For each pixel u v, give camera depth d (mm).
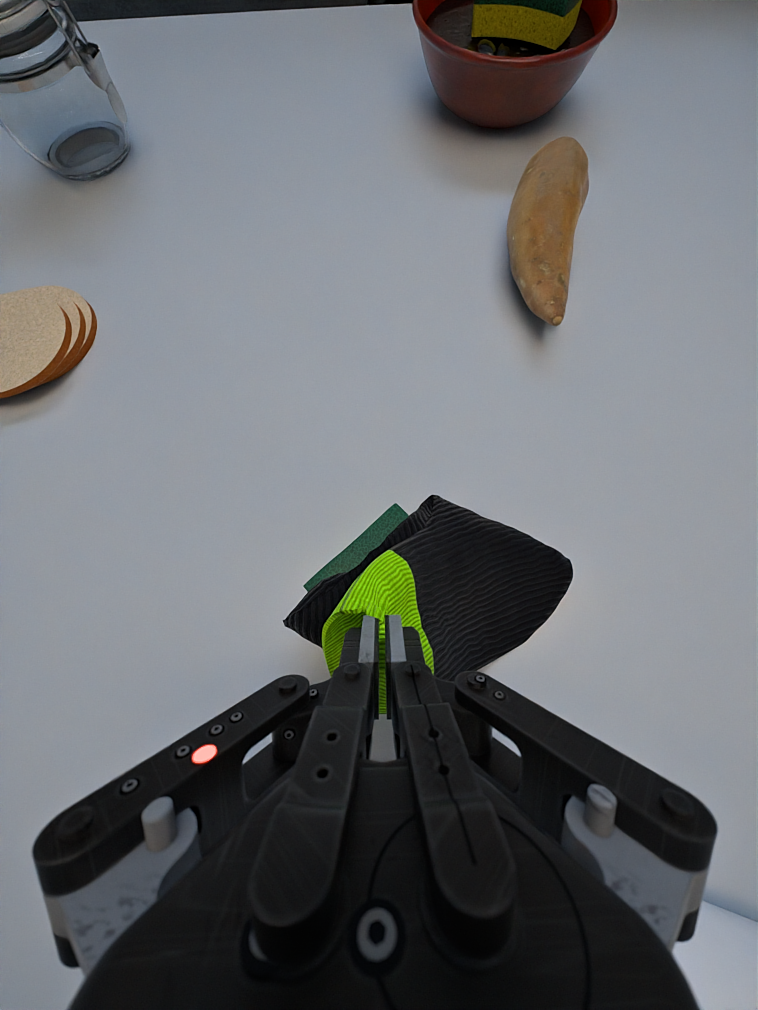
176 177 350
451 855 52
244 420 275
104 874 63
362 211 331
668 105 359
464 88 314
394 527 224
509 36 313
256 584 241
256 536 250
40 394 286
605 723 213
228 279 313
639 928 51
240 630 233
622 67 377
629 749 209
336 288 307
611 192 328
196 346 295
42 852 60
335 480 259
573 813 73
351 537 247
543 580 224
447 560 203
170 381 286
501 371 280
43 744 218
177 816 73
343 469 261
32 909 196
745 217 316
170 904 54
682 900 59
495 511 250
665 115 355
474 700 96
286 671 225
